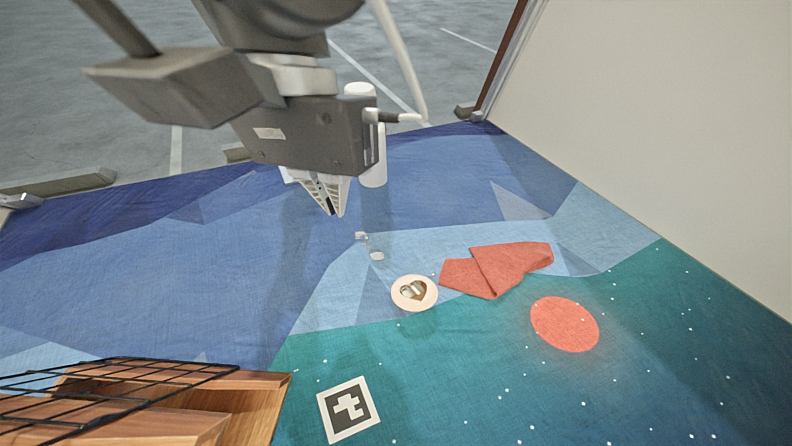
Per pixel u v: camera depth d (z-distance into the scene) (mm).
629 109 366
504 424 252
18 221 411
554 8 391
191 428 150
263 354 290
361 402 262
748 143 282
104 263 363
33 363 281
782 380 280
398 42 79
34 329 304
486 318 320
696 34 279
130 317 315
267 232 403
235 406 253
